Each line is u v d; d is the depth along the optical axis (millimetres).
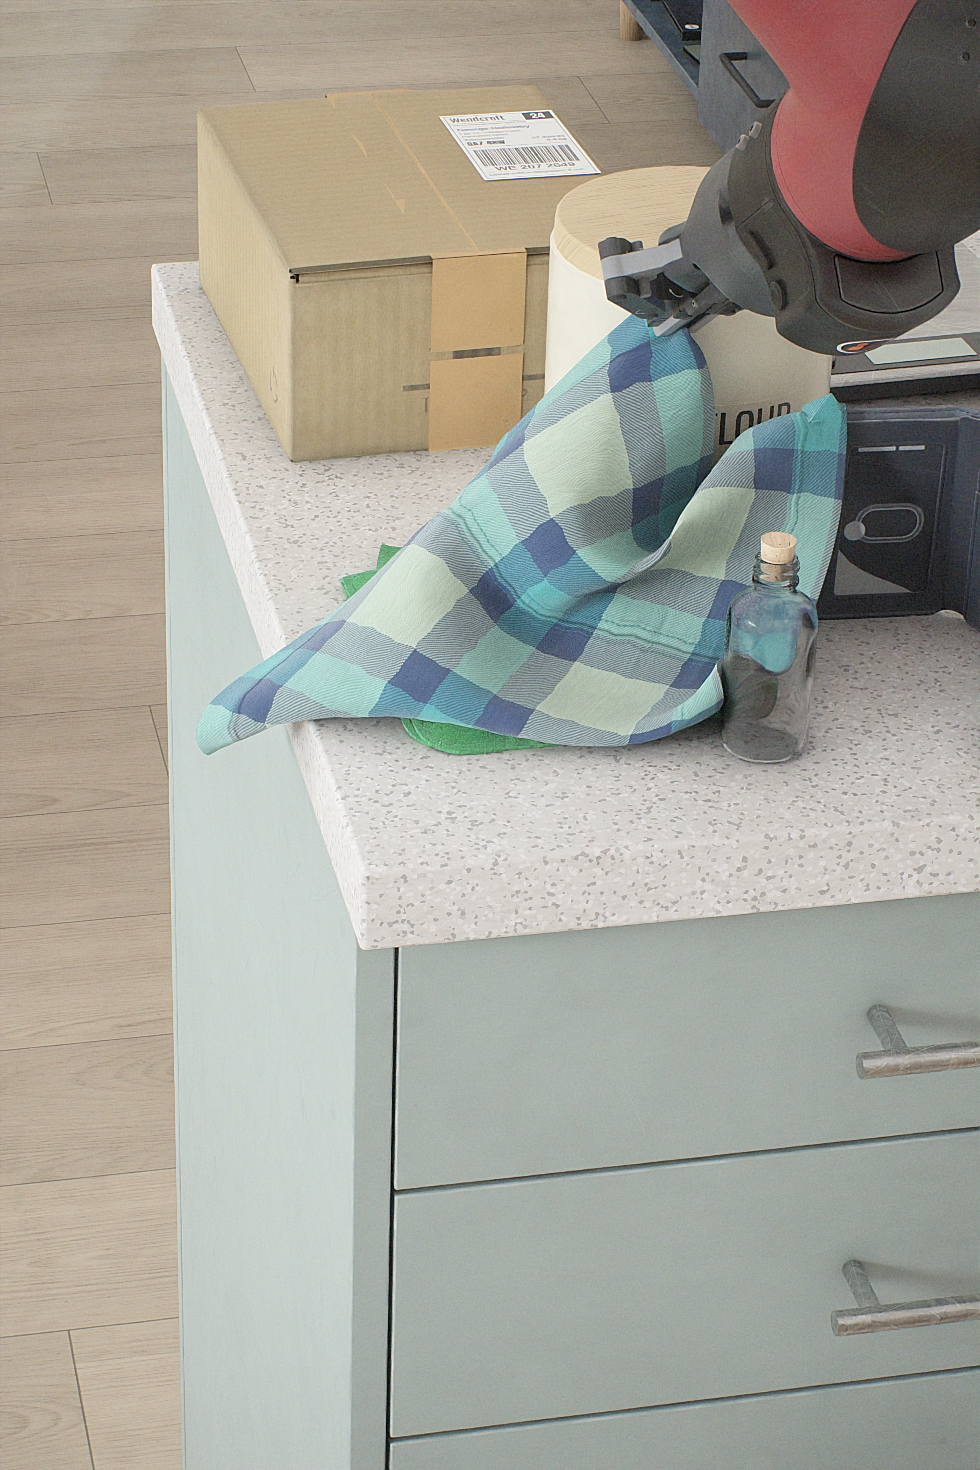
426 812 1545
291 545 1754
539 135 1945
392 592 1616
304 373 1808
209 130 1945
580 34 5116
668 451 1633
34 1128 2863
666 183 1733
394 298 1801
